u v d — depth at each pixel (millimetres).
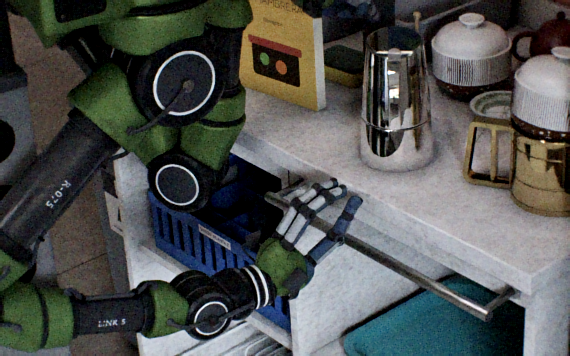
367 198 1910
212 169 2048
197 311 1789
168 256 2554
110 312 1740
